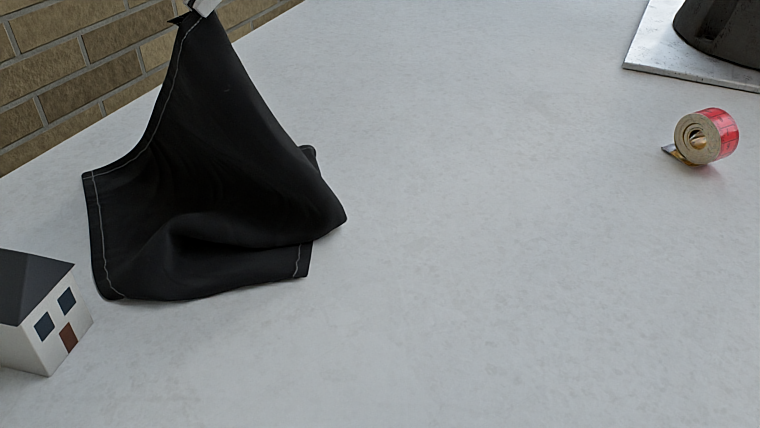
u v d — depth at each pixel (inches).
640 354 14.72
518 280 16.71
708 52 27.59
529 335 15.18
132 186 20.08
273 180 17.14
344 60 27.97
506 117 23.82
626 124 23.40
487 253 17.58
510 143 22.30
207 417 13.35
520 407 13.55
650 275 16.87
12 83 39.53
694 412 13.46
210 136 16.99
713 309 15.87
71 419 13.31
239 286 16.25
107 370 14.33
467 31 30.71
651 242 17.96
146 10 47.43
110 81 46.39
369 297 16.20
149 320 15.56
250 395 13.80
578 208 19.25
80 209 19.19
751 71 26.31
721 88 25.78
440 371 14.32
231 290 16.40
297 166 16.62
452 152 21.82
